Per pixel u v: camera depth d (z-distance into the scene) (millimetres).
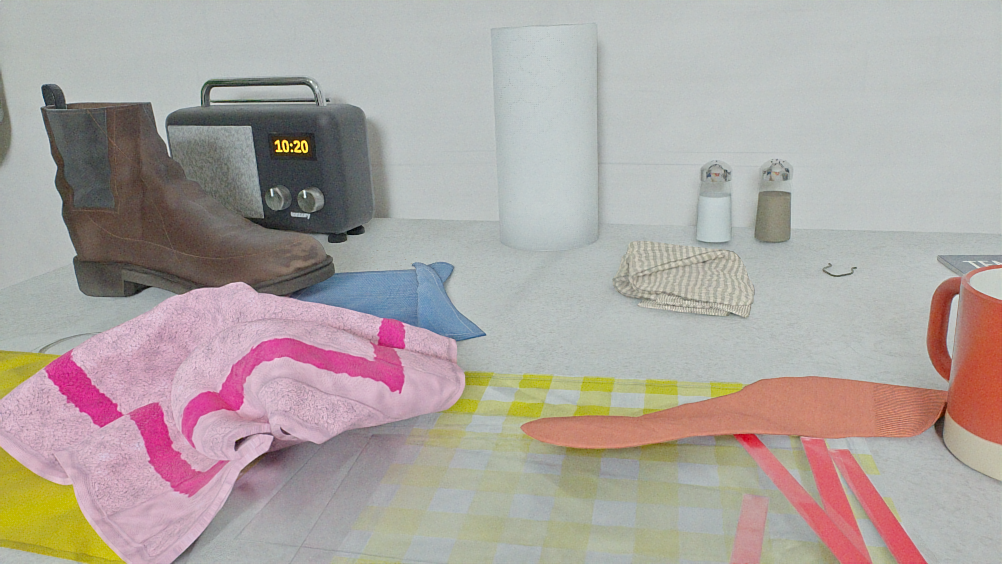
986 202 831
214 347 439
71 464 420
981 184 827
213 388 435
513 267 793
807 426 451
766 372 532
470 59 949
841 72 834
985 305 381
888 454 426
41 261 1259
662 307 652
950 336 574
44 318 713
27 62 1146
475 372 552
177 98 1089
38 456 446
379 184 1037
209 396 427
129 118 713
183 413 422
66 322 699
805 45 836
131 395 494
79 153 717
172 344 491
